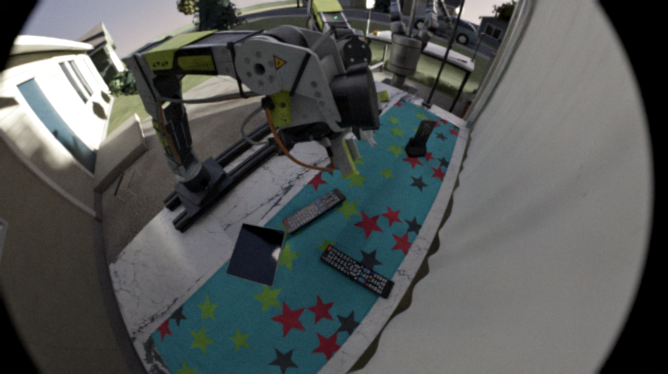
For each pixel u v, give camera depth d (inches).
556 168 5.06
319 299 15.37
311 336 13.43
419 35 52.31
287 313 14.65
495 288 5.95
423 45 54.60
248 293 15.66
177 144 13.05
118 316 31.91
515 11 20.27
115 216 54.89
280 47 4.54
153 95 7.24
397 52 60.10
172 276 16.16
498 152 13.16
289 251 18.14
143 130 92.92
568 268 2.44
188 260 17.38
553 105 5.81
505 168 11.06
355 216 19.93
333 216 20.28
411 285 23.08
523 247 5.49
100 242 45.88
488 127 19.89
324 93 5.58
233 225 19.95
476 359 3.73
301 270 16.96
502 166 11.77
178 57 5.32
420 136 22.78
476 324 5.38
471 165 19.91
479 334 4.63
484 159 16.86
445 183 22.32
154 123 10.02
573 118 3.66
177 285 15.63
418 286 14.66
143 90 7.31
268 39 4.53
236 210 21.08
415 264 16.71
